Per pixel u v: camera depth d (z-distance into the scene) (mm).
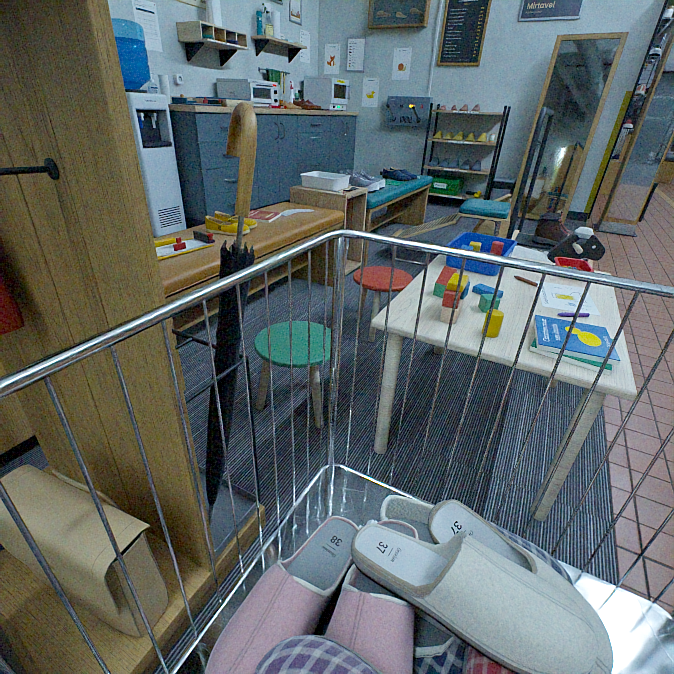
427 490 1133
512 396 1532
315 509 675
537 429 1375
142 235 476
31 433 1112
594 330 939
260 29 3782
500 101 4155
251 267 394
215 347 778
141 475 785
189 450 387
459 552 415
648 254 3278
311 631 485
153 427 669
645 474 487
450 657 432
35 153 497
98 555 612
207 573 836
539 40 3802
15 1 404
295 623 462
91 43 380
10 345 820
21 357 823
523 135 4186
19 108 474
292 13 4234
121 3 2735
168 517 813
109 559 608
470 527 540
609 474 1216
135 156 441
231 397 761
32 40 416
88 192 480
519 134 4199
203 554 809
